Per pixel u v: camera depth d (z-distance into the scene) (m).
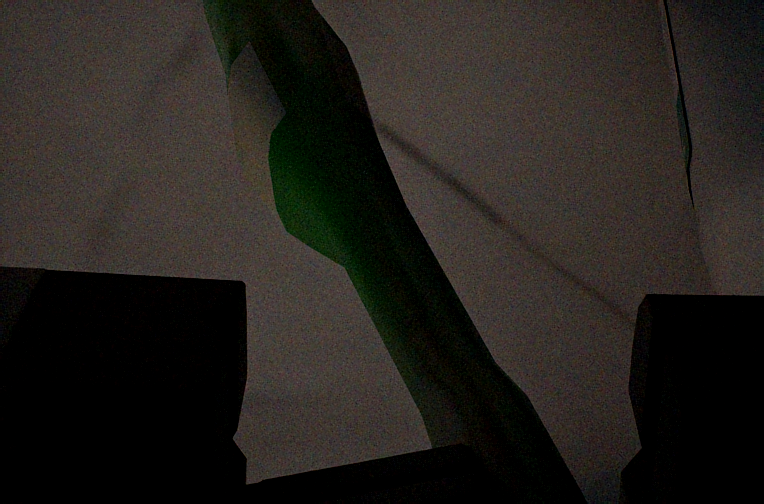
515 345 0.616
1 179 0.568
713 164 0.407
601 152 0.561
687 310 0.091
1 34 0.531
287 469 0.657
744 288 0.399
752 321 0.089
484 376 0.094
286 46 0.149
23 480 0.081
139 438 0.080
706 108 0.419
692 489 0.080
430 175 0.567
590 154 0.561
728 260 0.401
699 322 0.089
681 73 0.438
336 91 0.141
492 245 0.586
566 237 0.584
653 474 0.087
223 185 0.570
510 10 0.526
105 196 0.572
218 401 0.082
